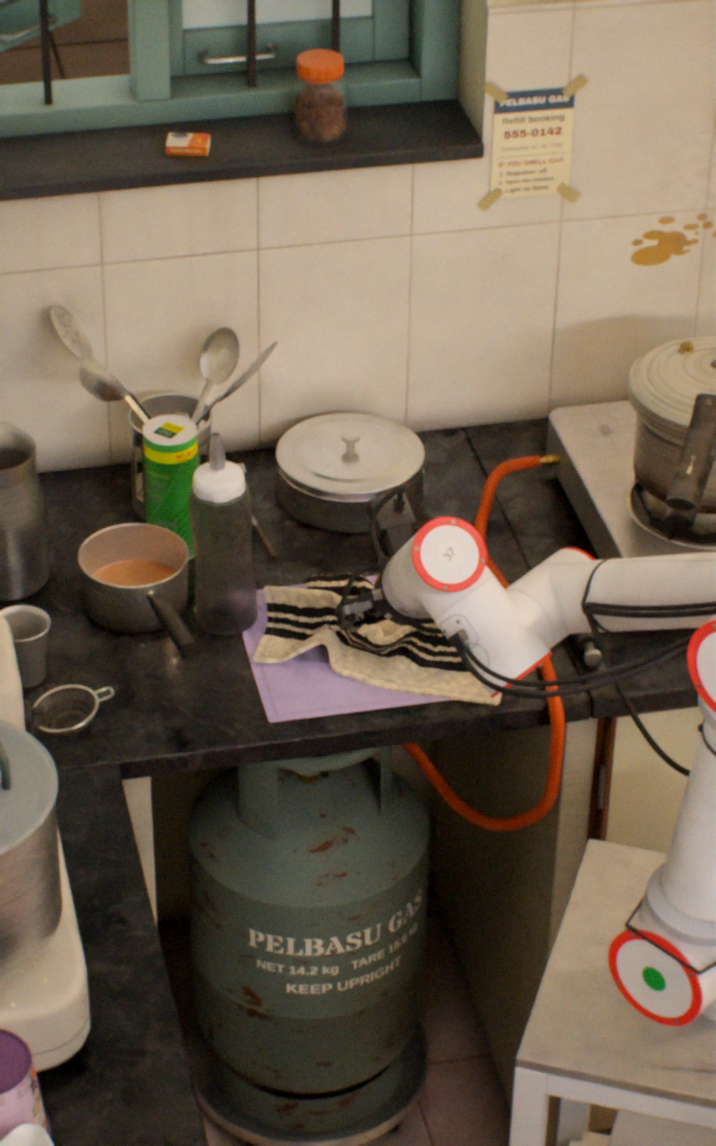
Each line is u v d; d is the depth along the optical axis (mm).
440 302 3437
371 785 3370
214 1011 3476
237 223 3304
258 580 3265
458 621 2723
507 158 3331
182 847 3903
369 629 3107
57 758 2979
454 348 3484
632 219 3426
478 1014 3807
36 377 3370
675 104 3339
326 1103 3535
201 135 3278
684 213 3438
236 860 3315
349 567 3290
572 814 3219
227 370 3338
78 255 3281
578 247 3434
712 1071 2783
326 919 3299
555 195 3380
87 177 3212
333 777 3367
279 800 3335
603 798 3191
